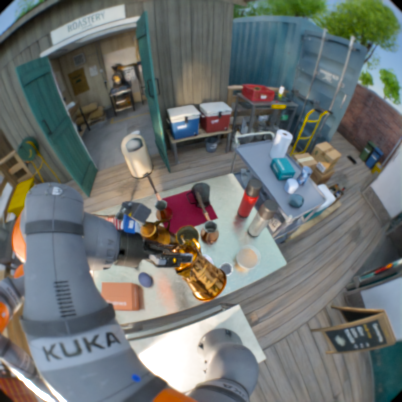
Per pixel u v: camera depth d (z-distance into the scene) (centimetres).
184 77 174.1
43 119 101.1
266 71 253.4
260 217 68.3
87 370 6.1
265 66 246.8
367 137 264.5
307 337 103.2
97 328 10.7
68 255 13.3
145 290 66.5
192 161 245.7
